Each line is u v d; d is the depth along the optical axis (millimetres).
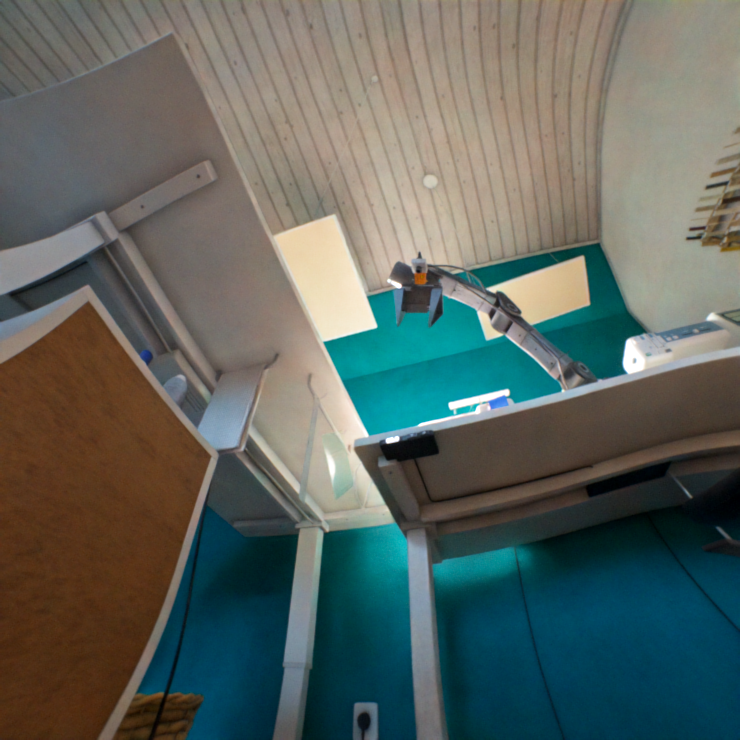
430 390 2086
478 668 984
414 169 1956
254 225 714
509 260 2286
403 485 901
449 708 933
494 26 1475
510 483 962
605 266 2121
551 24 1477
